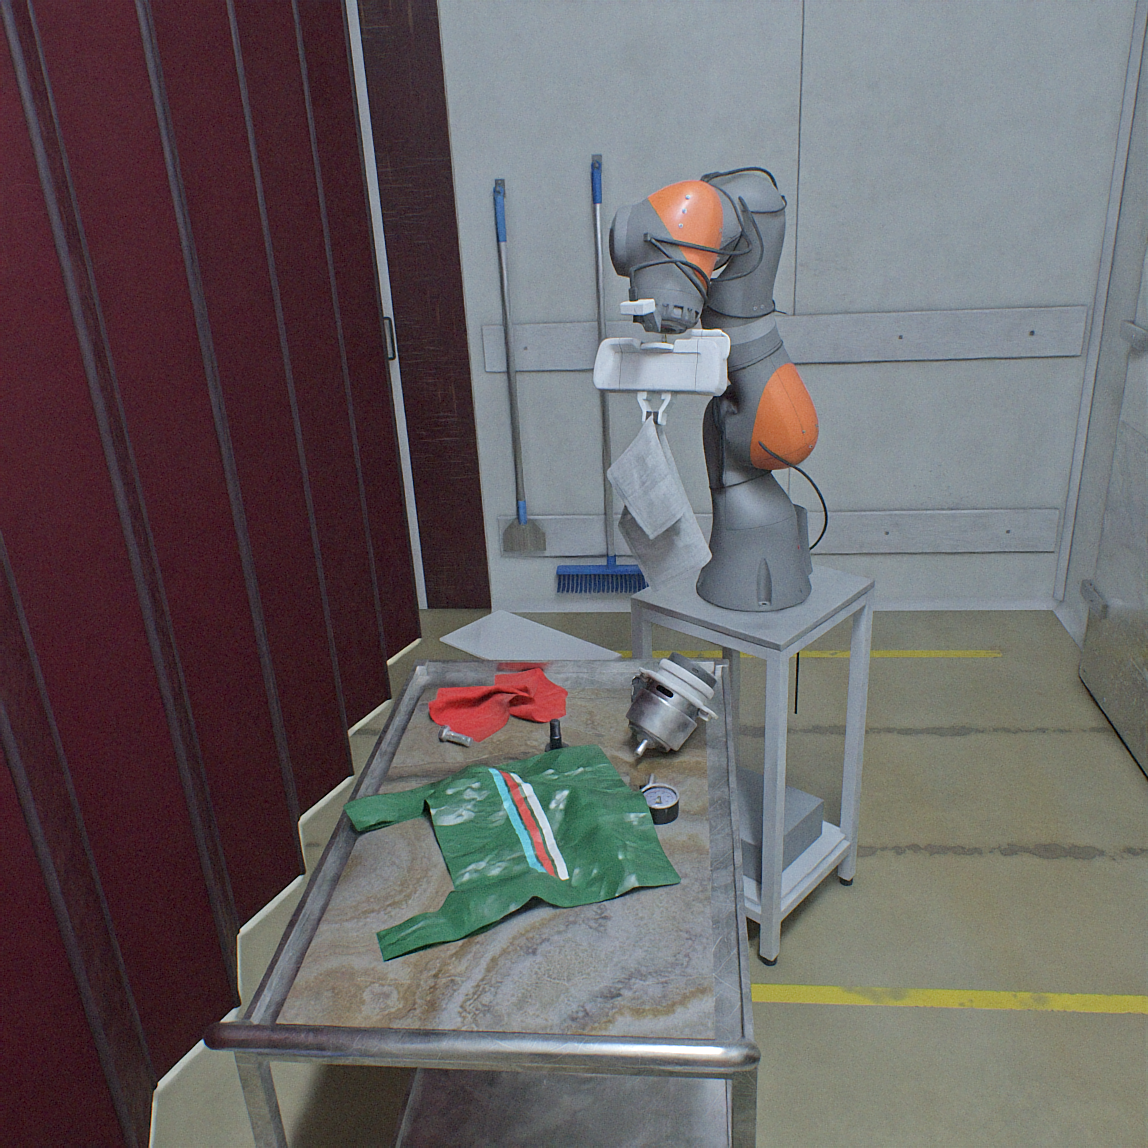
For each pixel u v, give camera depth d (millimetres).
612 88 3383
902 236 3482
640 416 3802
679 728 1580
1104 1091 2052
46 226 1678
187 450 2204
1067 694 3377
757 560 2172
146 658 1978
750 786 2584
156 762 2036
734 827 1427
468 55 3382
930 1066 2124
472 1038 1020
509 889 1320
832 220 3482
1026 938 2427
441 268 3652
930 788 2962
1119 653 3110
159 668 2002
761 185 1853
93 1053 1790
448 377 3803
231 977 2303
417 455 3931
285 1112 2099
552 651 3789
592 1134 1746
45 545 1757
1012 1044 2162
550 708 1753
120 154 1964
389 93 3443
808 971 2368
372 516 3581
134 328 2046
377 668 3451
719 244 1555
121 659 1928
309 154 2850
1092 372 3580
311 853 2833
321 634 2923
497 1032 1155
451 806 1495
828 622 2190
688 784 1552
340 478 3153
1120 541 3096
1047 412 3668
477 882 1374
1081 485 3720
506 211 3562
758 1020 2250
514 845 1424
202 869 2185
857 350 3624
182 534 2225
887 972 2354
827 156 3407
